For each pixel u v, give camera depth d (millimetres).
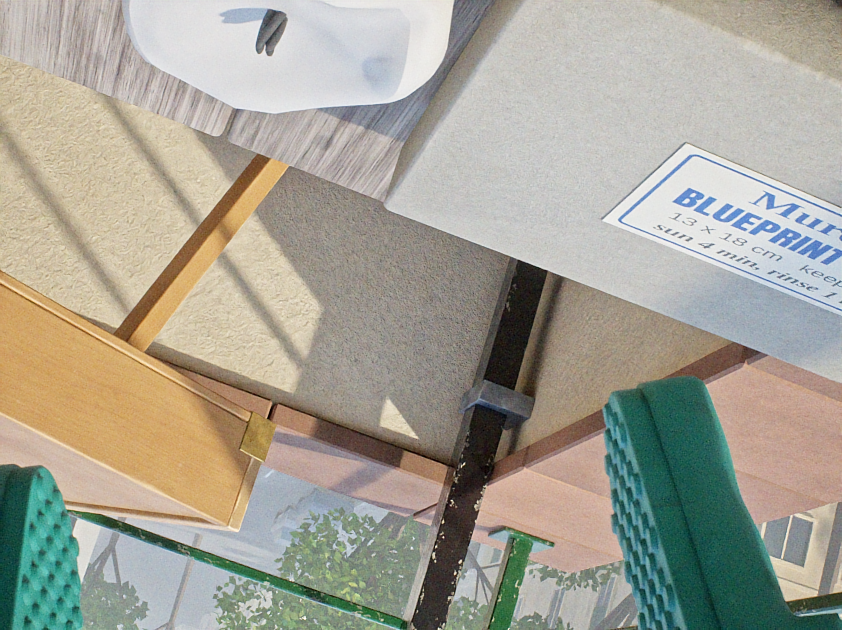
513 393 1709
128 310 1745
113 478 1034
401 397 1809
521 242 455
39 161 1763
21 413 936
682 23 319
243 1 308
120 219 1772
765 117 345
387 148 511
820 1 327
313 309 1808
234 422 1063
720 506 155
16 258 1724
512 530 1870
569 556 1933
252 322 1783
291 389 1774
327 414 1778
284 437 1775
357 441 1758
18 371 936
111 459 985
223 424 1055
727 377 1162
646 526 159
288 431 1742
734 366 1142
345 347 1806
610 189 404
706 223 405
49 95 1788
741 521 154
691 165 377
